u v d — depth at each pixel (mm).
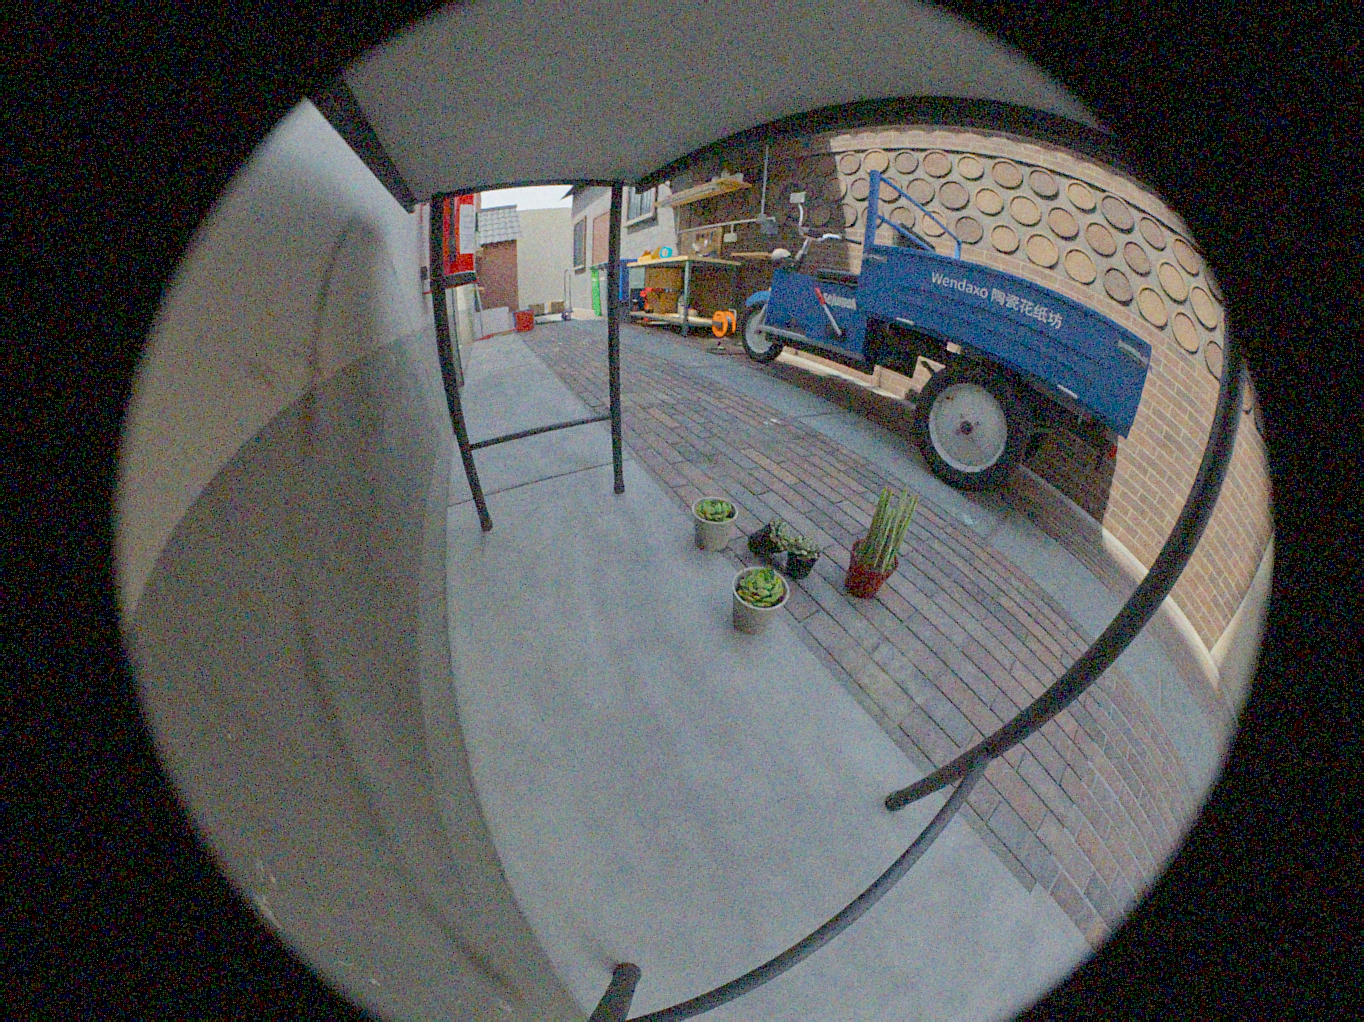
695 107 197
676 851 308
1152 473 668
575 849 296
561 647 528
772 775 390
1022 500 1080
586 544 725
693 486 934
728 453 1097
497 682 462
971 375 860
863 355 1363
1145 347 264
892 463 1162
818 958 181
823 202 1859
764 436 1230
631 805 351
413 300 594
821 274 1336
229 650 61
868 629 586
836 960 174
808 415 1471
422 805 199
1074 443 1103
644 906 248
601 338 2984
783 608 626
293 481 160
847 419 1495
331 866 55
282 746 76
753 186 2293
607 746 411
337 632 190
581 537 741
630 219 4194
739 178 2246
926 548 783
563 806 338
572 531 755
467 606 567
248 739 51
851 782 374
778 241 2382
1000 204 849
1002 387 776
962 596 653
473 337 3603
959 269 709
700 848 312
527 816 318
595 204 5201
